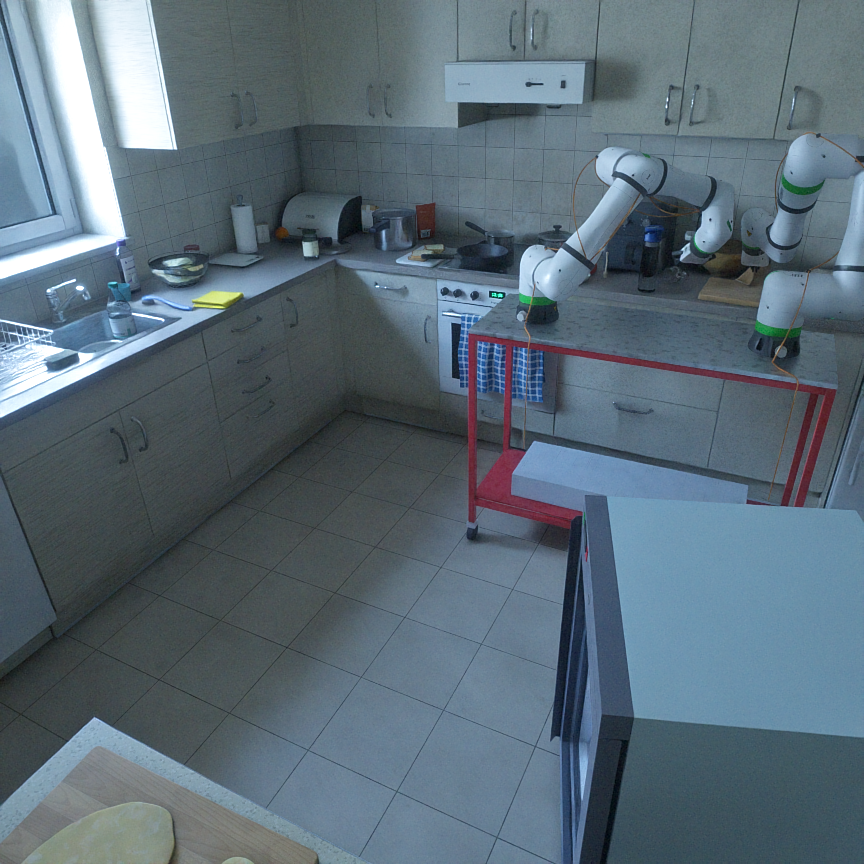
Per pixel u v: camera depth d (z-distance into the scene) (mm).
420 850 1775
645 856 1244
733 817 1156
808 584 1313
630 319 2475
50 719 2149
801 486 2168
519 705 2160
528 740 2050
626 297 2808
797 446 2513
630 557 1397
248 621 2504
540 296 2418
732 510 1524
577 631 1718
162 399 2595
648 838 1216
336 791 1924
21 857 1020
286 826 1076
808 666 1143
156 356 2527
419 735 2075
